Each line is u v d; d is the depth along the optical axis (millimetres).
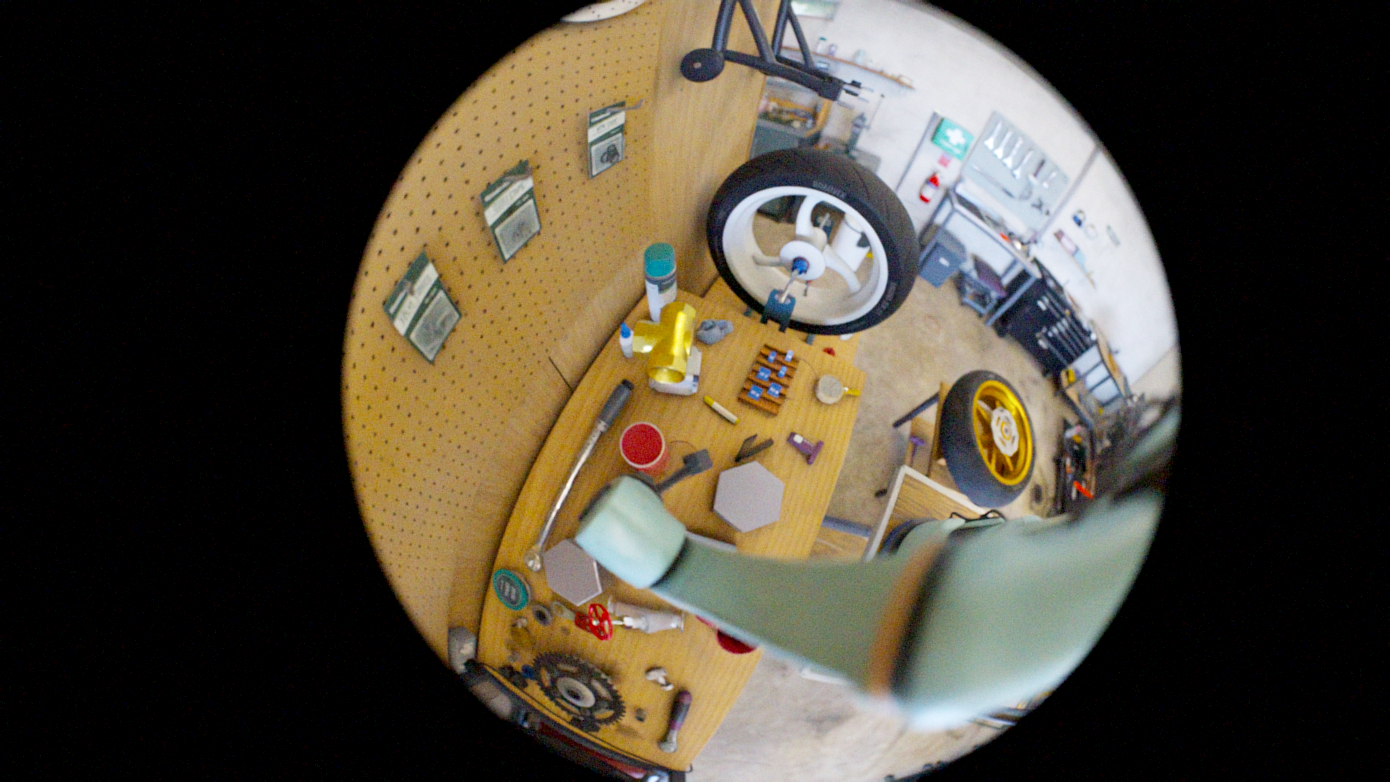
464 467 298
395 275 97
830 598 103
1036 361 2468
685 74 322
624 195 446
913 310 2220
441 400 231
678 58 284
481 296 257
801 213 731
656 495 320
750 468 534
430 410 211
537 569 412
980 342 2282
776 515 506
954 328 2259
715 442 628
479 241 211
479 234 205
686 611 469
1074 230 1321
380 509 91
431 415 214
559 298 430
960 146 1424
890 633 59
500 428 382
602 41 129
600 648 385
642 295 763
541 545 439
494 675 216
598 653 377
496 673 225
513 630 320
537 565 415
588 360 643
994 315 2276
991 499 898
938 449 1156
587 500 523
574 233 384
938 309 2312
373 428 98
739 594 144
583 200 357
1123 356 1653
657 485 321
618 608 413
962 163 1619
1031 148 1032
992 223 1763
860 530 1042
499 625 320
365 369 79
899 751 655
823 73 441
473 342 271
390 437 132
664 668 397
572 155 273
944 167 1746
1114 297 1363
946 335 2193
